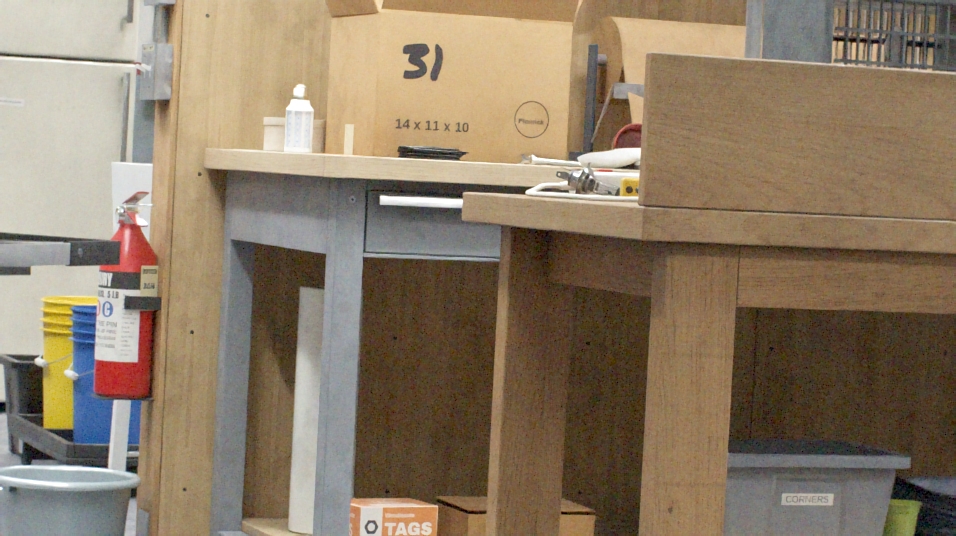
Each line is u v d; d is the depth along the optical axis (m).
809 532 5.332
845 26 3.492
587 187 3.570
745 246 3.206
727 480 5.250
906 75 3.244
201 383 5.429
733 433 5.830
